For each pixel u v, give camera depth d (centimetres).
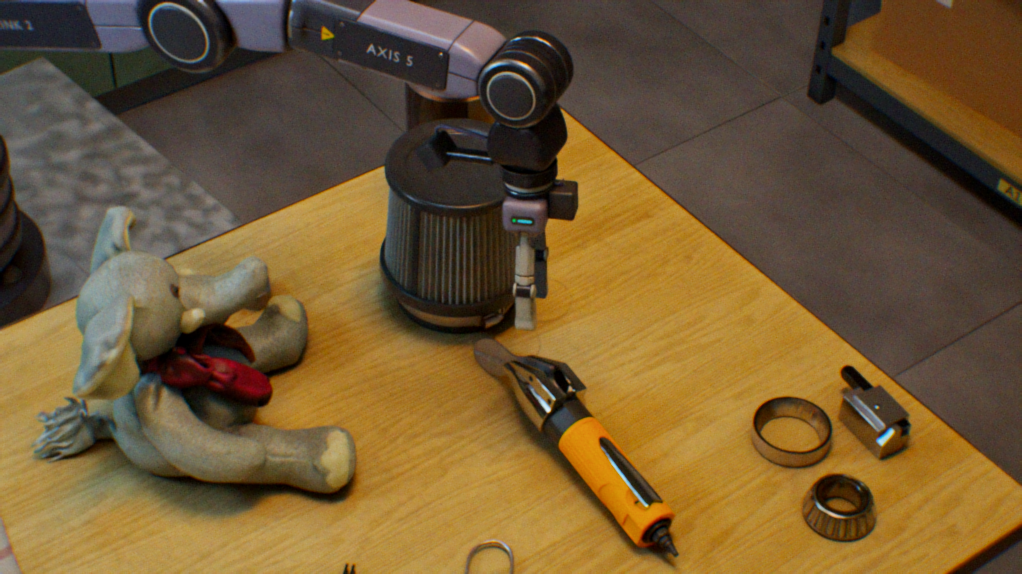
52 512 150.0
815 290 281.0
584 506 152.0
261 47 143.0
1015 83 287.4
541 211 140.8
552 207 142.0
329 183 296.9
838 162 304.6
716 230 290.9
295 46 141.4
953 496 153.9
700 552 148.7
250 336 160.2
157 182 200.1
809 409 159.2
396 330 167.0
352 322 167.6
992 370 269.1
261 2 140.0
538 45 136.2
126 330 137.8
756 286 172.7
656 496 147.4
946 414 262.2
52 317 167.0
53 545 147.4
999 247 289.8
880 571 147.7
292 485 151.7
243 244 175.2
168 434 145.6
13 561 145.9
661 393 161.9
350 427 157.9
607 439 151.0
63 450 153.7
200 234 193.9
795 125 311.8
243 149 302.9
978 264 286.5
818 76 313.4
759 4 338.9
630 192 182.6
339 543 148.4
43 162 202.1
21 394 159.7
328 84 316.9
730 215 293.7
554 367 155.7
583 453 150.9
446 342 166.0
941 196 298.9
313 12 139.0
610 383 162.7
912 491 154.2
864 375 164.3
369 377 162.4
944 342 273.3
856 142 309.0
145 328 142.7
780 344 167.0
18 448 155.0
